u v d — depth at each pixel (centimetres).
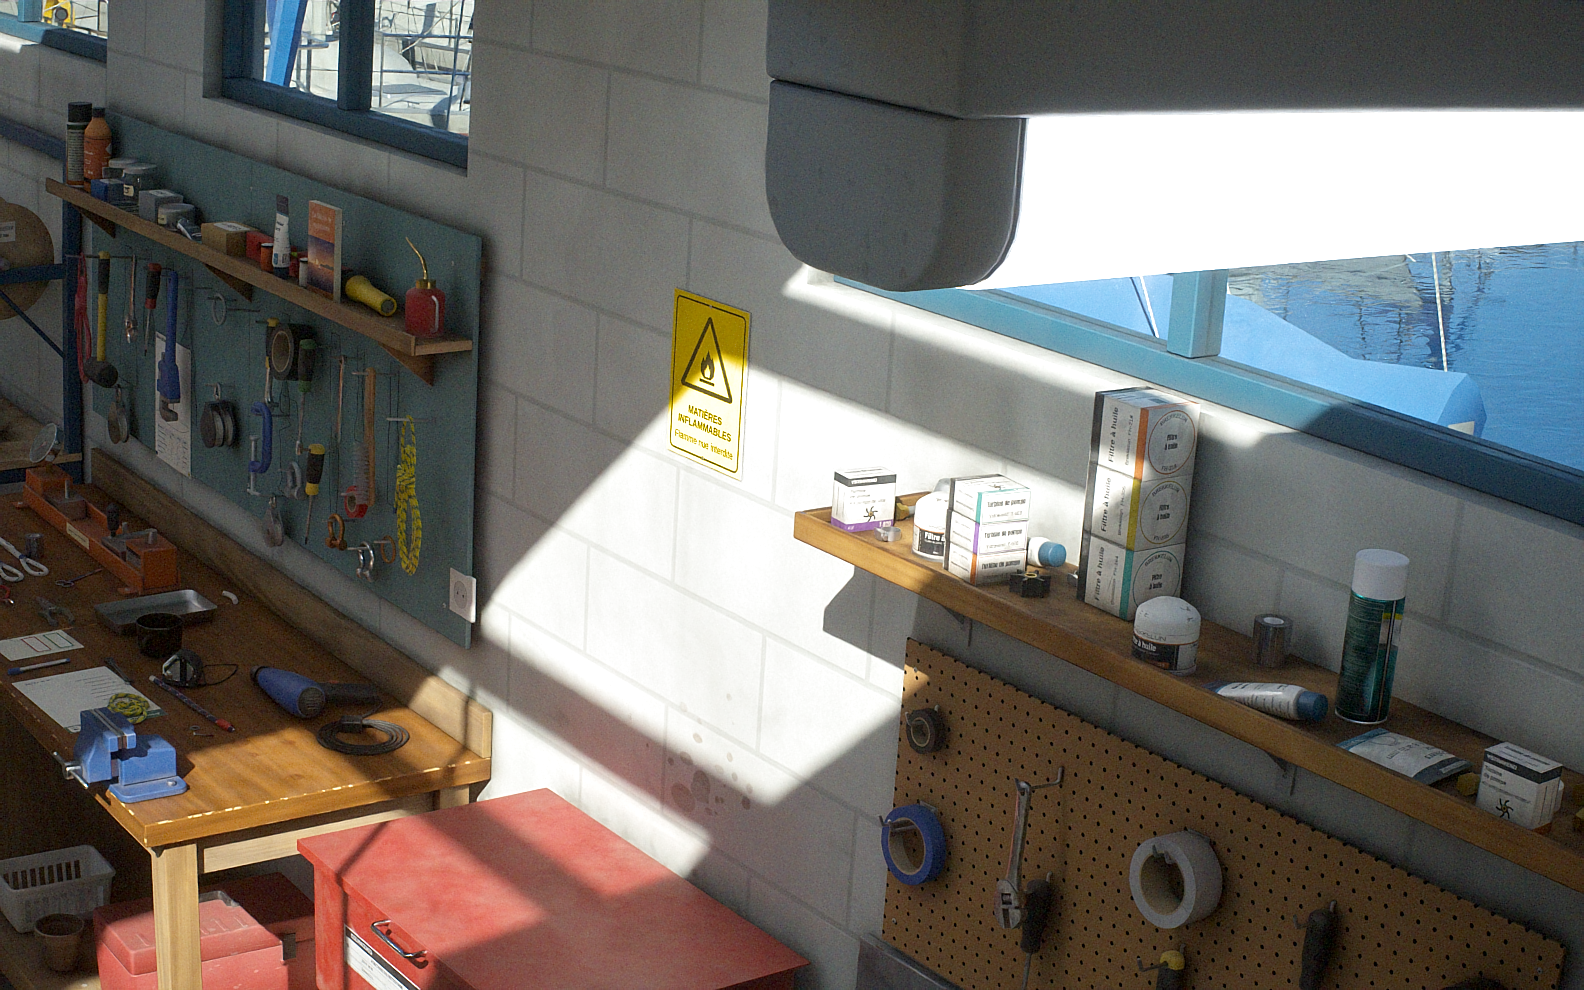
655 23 376.5
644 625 399.3
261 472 490.1
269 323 486.8
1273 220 54.3
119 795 414.3
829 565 356.9
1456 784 247.5
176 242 501.0
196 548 545.4
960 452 330.1
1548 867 228.7
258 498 510.6
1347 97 54.3
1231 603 292.4
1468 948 264.3
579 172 399.2
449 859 394.6
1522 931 257.7
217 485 528.0
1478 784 244.2
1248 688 266.5
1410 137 56.5
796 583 364.0
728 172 365.6
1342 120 54.8
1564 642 252.1
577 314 404.7
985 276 50.6
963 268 49.6
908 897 347.2
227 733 448.3
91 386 596.4
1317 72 53.5
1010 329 325.7
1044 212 49.8
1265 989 291.3
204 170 515.5
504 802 418.5
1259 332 532.5
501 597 436.8
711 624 383.5
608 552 405.6
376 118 466.1
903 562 305.6
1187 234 52.8
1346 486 275.3
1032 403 317.3
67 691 461.9
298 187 478.1
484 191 425.1
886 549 309.1
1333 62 53.8
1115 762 309.0
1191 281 297.6
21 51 617.0
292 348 473.2
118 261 562.9
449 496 441.0
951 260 49.1
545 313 413.0
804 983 374.7
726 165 365.8
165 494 561.6
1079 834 316.1
